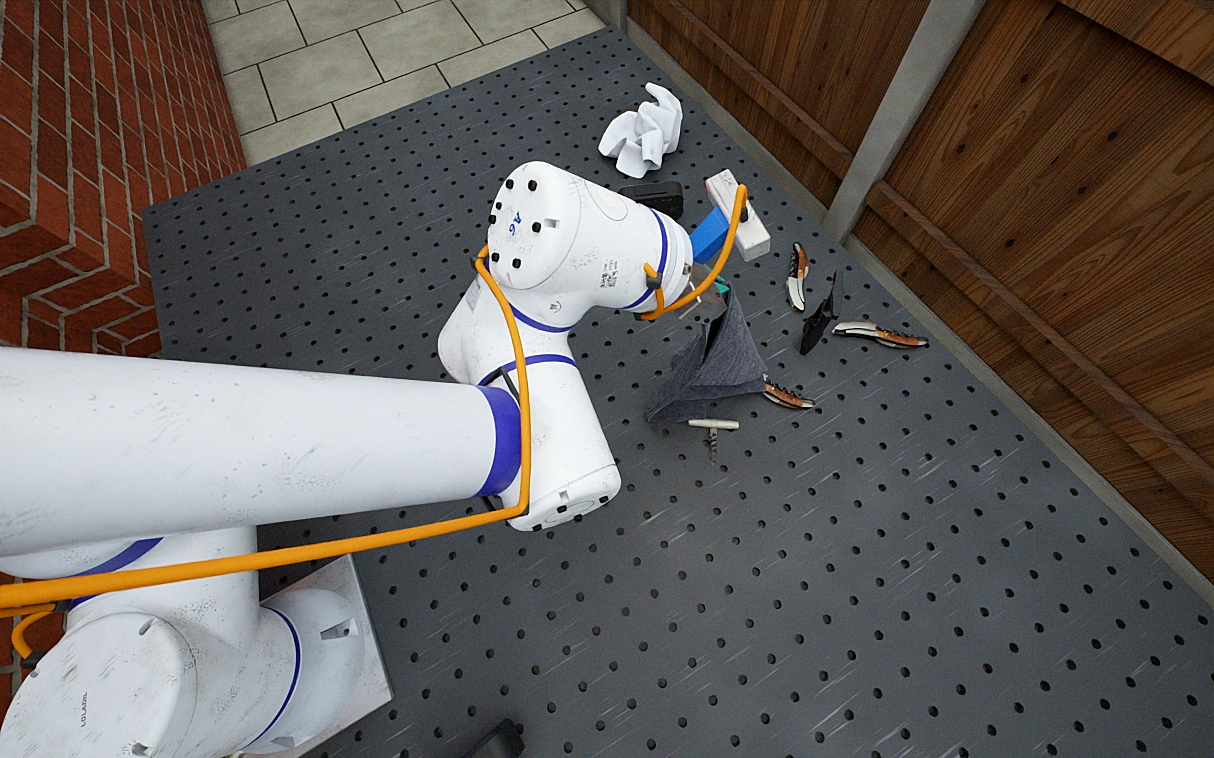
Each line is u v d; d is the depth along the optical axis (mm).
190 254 1042
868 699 636
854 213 1659
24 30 1254
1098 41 948
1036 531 714
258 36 2839
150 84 1790
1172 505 1226
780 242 972
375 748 640
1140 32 865
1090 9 909
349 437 256
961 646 656
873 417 803
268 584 738
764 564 713
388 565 741
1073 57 992
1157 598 668
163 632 448
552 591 713
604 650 676
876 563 706
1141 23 859
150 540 469
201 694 451
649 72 1231
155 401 203
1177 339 1057
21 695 429
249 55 2759
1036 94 1078
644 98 1188
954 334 1579
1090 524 714
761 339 878
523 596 712
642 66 1244
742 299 918
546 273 349
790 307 904
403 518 771
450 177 1103
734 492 761
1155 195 979
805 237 974
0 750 412
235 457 218
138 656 438
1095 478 1366
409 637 696
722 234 447
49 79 1252
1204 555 1214
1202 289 981
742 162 1085
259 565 196
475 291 419
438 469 297
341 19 2872
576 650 678
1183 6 807
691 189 1048
